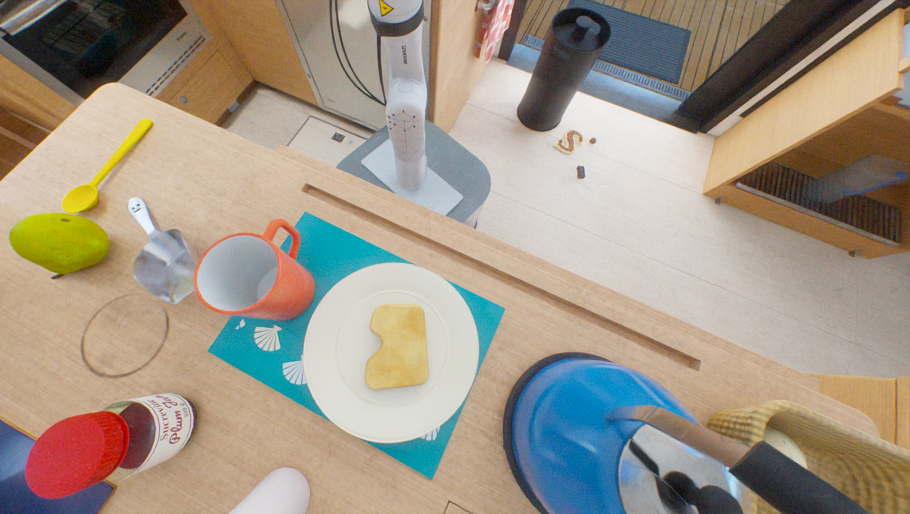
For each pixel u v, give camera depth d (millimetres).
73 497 277
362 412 292
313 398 305
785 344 1088
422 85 609
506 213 1222
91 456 210
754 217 1239
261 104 1359
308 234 357
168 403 274
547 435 232
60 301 333
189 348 321
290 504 248
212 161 390
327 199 393
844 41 933
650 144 1336
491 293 346
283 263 255
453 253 374
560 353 311
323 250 352
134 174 382
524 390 290
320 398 289
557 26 1068
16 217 362
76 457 210
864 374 1063
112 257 349
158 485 285
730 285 1150
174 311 333
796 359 1074
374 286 331
